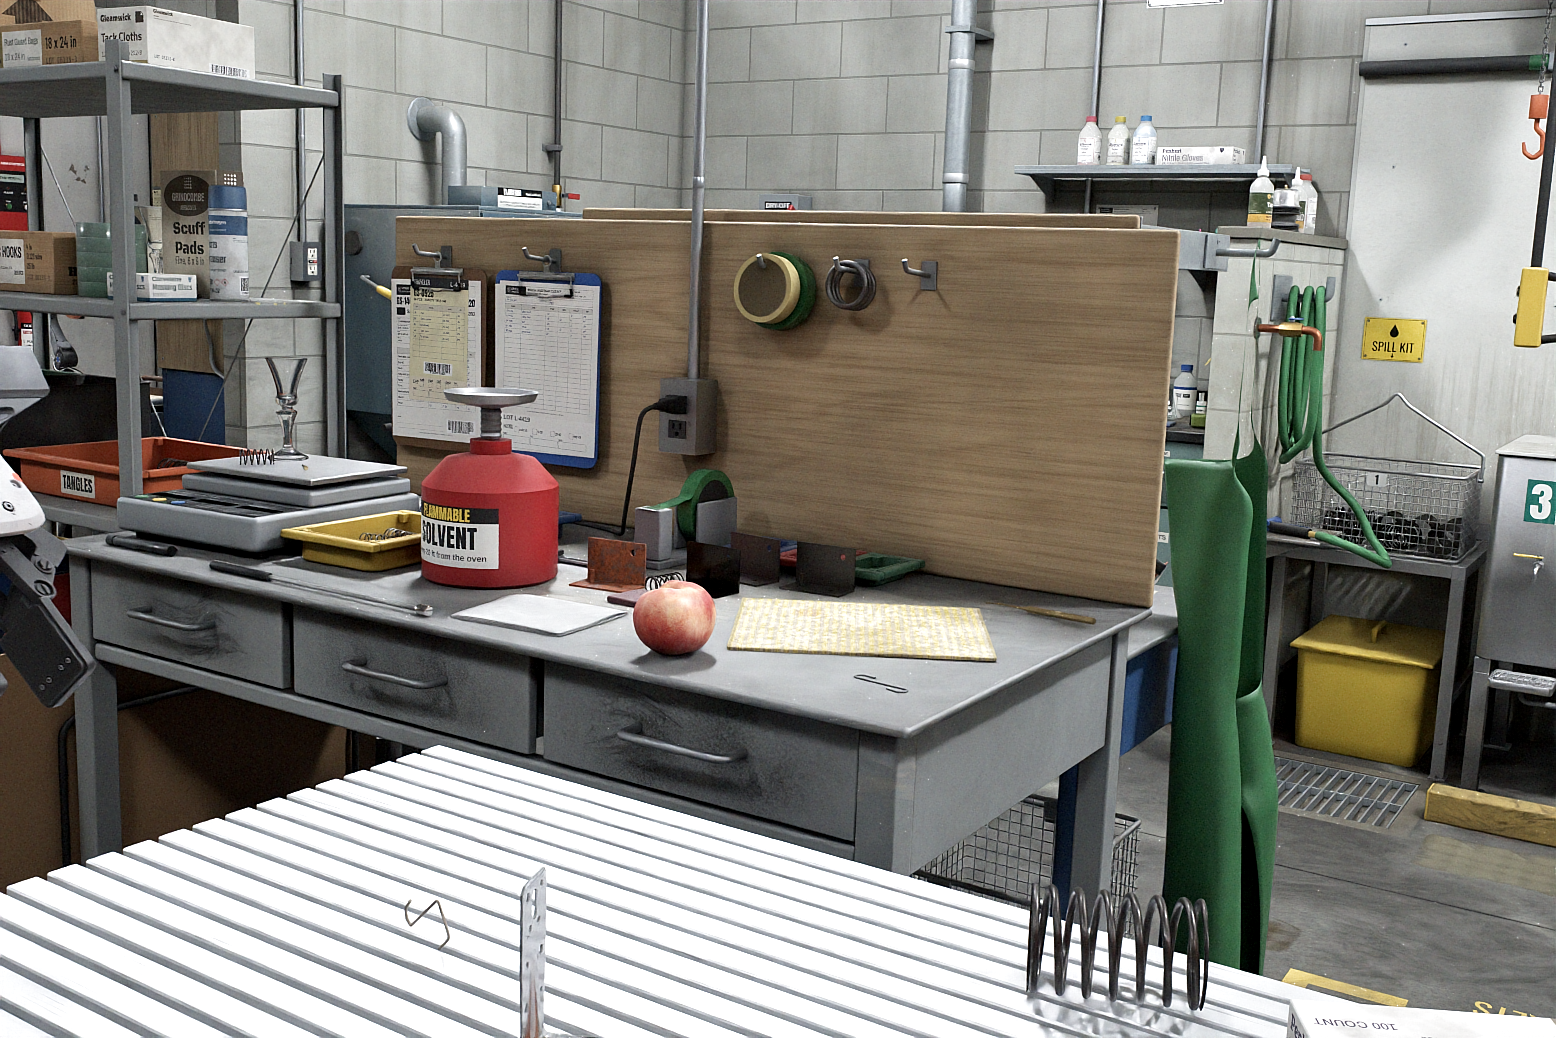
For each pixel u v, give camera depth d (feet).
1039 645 5.945
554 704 5.724
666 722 5.439
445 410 8.734
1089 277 6.633
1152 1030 3.644
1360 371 15.545
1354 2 15.186
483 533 6.512
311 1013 3.570
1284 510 14.667
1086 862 6.777
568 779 5.738
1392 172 15.163
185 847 4.533
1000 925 4.188
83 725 7.410
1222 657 7.594
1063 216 6.801
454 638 5.847
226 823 4.726
